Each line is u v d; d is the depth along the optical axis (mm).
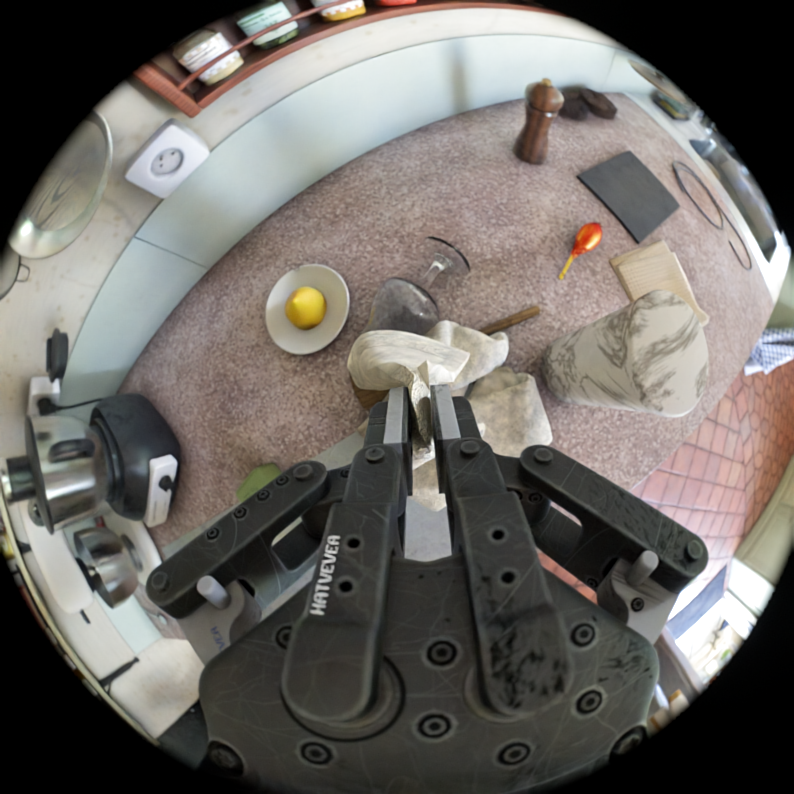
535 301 338
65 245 100
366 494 67
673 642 653
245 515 63
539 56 185
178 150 176
